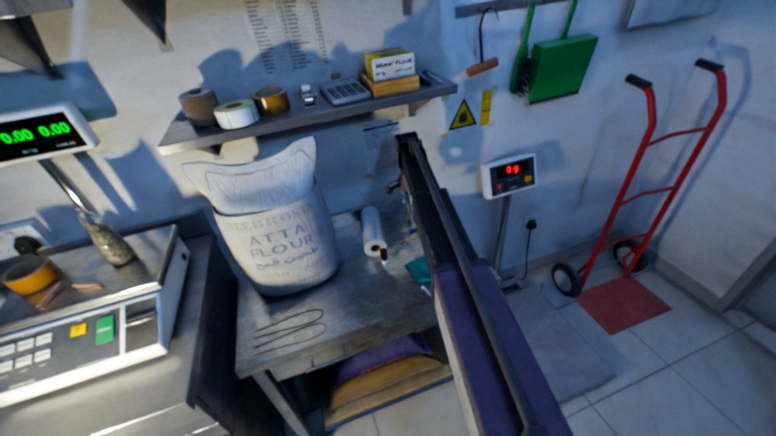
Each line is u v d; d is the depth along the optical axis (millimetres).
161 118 907
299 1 856
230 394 932
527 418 318
